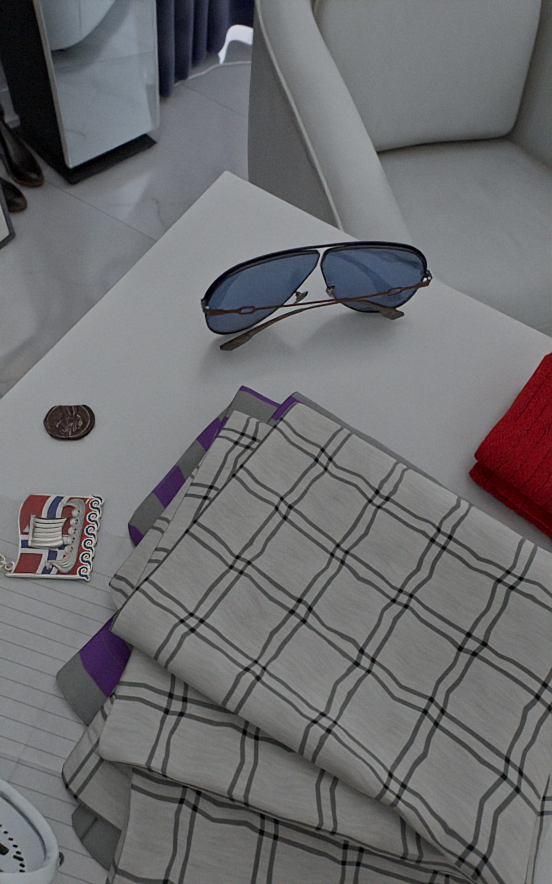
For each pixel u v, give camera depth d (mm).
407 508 313
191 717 269
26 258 1650
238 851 264
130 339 388
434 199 1308
